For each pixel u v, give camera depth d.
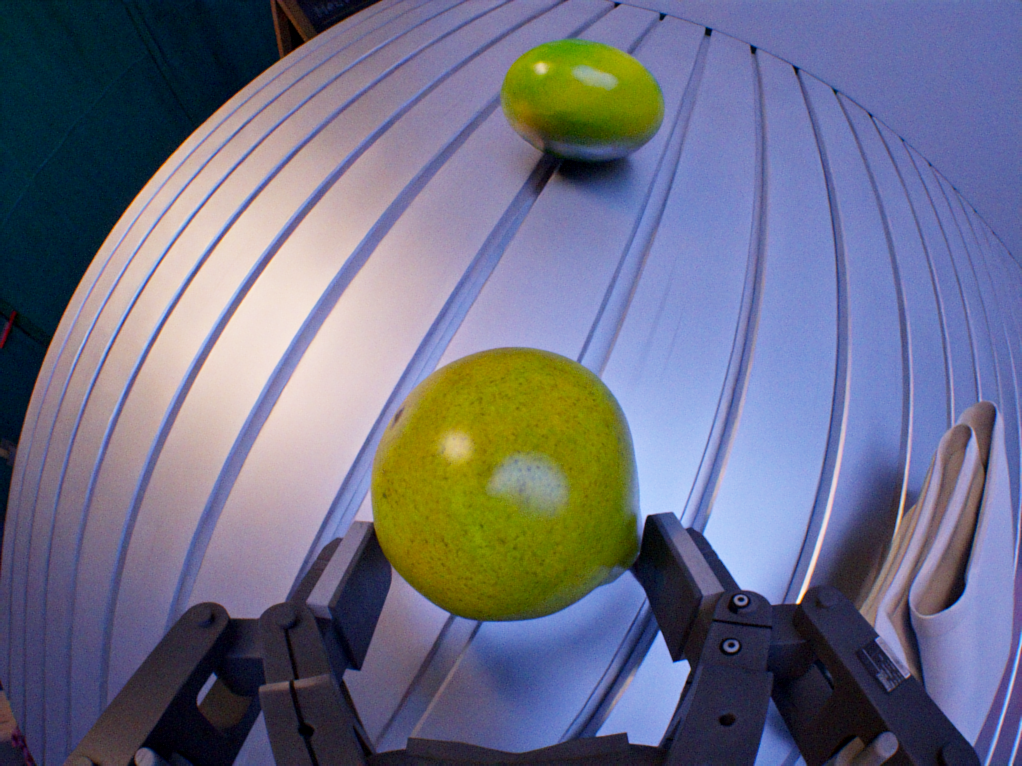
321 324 0.181
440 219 0.183
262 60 1.010
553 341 0.156
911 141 0.212
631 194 0.181
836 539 0.115
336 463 0.146
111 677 0.103
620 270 0.173
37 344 0.600
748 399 0.141
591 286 0.163
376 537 0.099
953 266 0.160
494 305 0.164
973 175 0.153
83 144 0.512
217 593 0.128
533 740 0.103
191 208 0.221
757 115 0.228
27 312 0.533
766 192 0.184
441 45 0.269
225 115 0.280
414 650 0.119
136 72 0.539
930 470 0.082
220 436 0.154
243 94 0.295
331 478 0.144
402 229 0.183
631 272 0.178
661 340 0.152
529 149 0.198
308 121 0.239
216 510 0.149
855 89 0.225
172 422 0.166
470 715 0.109
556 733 0.103
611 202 0.180
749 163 0.189
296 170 0.214
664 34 0.268
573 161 0.192
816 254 0.163
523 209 0.197
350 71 0.267
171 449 0.154
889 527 0.116
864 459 0.124
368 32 0.315
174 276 0.196
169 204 0.234
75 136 0.464
